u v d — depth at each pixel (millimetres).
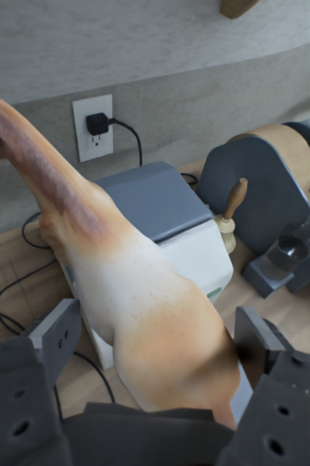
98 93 438
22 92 374
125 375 101
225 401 106
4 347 83
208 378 103
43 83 381
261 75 638
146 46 428
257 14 513
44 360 94
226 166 511
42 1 327
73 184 117
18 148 106
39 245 498
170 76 494
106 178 388
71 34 359
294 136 458
